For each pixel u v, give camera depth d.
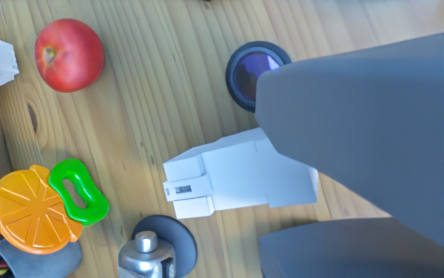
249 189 0.141
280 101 0.070
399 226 0.090
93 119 0.288
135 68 0.249
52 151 0.335
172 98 0.229
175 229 0.233
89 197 0.279
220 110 0.203
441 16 0.126
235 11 0.183
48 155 0.340
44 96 0.332
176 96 0.226
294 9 0.156
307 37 0.153
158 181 0.247
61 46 0.232
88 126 0.294
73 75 0.234
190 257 0.225
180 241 0.229
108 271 0.299
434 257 0.075
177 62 0.222
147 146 0.251
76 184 0.287
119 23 0.253
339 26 0.143
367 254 0.076
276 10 0.163
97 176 0.294
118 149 0.272
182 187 0.169
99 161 0.290
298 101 0.059
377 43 0.135
